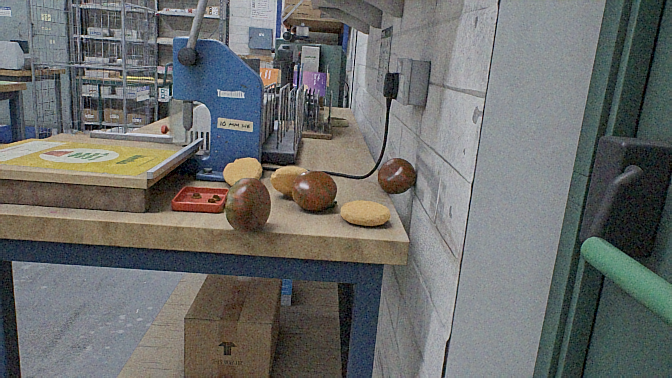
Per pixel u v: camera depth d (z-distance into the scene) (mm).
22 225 755
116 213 788
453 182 739
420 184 977
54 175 778
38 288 2384
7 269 830
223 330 1414
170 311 1831
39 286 2404
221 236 762
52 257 803
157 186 954
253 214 722
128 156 921
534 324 714
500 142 650
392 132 1413
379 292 820
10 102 3006
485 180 662
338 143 1582
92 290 2405
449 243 739
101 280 2511
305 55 2975
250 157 1046
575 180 650
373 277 813
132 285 2485
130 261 806
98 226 757
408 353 976
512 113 641
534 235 681
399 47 1398
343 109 2624
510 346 722
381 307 1386
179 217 792
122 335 2058
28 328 2055
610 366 615
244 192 717
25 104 6442
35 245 798
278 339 1706
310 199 845
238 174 984
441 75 864
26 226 756
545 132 648
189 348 1428
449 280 725
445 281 746
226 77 1007
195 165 1049
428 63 956
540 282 698
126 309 2259
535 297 704
